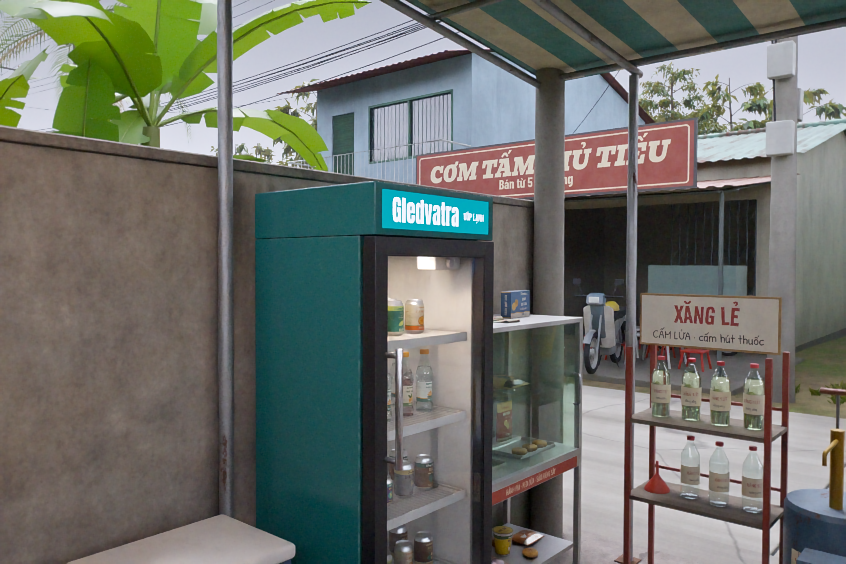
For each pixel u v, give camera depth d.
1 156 1.766
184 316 2.170
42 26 3.988
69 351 1.905
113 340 1.998
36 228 1.833
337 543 2.032
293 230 2.138
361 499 1.976
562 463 3.129
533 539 3.271
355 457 1.975
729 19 2.927
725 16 2.901
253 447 2.380
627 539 3.107
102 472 1.982
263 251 2.239
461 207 2.210
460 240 2.205
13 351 1.797
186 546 1.892
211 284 2.241
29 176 1.818
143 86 4.730
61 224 1.882
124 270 2.019
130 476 2.046
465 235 2.231
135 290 2.046
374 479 1.927
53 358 1.873
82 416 1.935
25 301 1.816
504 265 3.549
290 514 2.173
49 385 1.867
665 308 3.123
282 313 2.181
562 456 3.129
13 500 1.804
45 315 1.855
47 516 1.869
